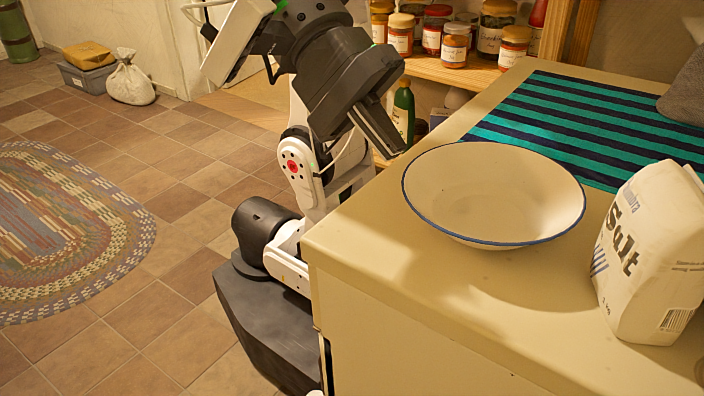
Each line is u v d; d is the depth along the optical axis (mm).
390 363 518
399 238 500
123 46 2907
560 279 448
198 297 1589
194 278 1657
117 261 1727
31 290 1629
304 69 492
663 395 355
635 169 583
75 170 2211
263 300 1344
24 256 1763
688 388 359
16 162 2281
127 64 2669
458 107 1575
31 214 1957
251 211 1362
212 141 2393
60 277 1672
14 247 1804
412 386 514
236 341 1446
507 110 713
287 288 1377
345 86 465
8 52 3272
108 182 2124
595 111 703
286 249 1300
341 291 508
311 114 501
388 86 494
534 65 845
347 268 478
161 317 1528
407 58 1453
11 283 1657
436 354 462
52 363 1405
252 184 2089
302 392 1222
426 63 1418
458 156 555
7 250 1791
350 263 475
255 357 1312
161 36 2621
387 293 459
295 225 1316
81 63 2758
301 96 506
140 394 1319
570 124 675
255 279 1400
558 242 488
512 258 472
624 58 1343
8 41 3219
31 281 1660
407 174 513
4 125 2594
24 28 3249
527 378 400
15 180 2157
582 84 776
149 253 1763
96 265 1715
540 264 464
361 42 473
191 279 1654
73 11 3068
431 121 1501
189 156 2288
